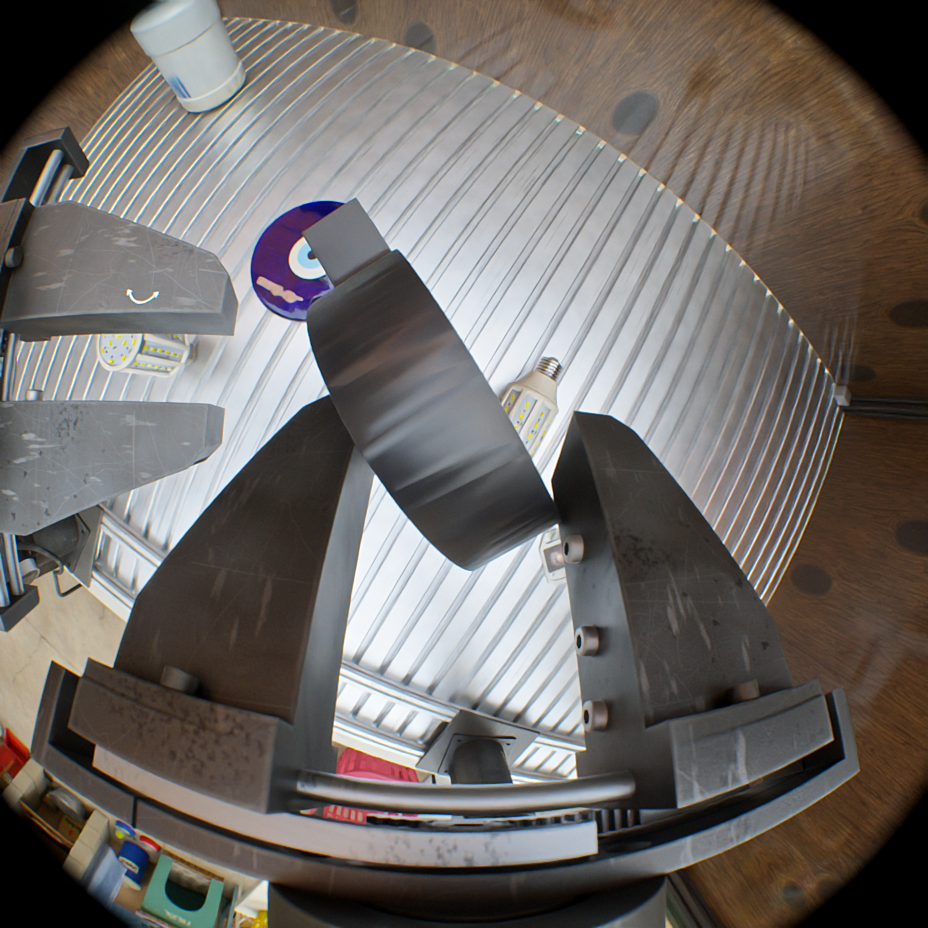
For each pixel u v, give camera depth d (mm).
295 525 65
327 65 328
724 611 59
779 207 312
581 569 82
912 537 312
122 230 60
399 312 69
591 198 411
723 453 484
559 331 429
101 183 298
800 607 475
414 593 447
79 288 57
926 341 254
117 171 301
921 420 337
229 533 63
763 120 214
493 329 419
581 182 405
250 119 329
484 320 428
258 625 52
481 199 394
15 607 58
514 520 82
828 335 435
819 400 511
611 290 431
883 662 280
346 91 343
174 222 346
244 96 318
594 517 77
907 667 236
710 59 182
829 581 441
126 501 381
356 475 84
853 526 435
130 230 61
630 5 163
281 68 317
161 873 1046
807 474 522
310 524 66
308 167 358
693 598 61
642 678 51
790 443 505
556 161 408
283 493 70
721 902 234
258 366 388
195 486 394
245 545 61
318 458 77
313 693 53
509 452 71
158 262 66
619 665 58
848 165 177
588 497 82
